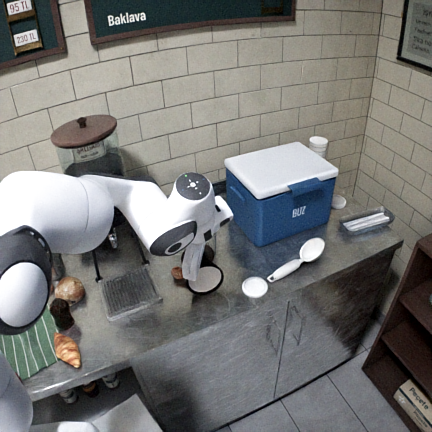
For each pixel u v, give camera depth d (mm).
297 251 1201
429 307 1350
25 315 327
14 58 847
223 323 999
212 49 1129
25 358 897
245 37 1150
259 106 1347
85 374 868
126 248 1245
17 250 324
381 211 1344
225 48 1146
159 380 1067
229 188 1283
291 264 1110
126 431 831
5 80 885
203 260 1034
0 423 357
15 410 380
